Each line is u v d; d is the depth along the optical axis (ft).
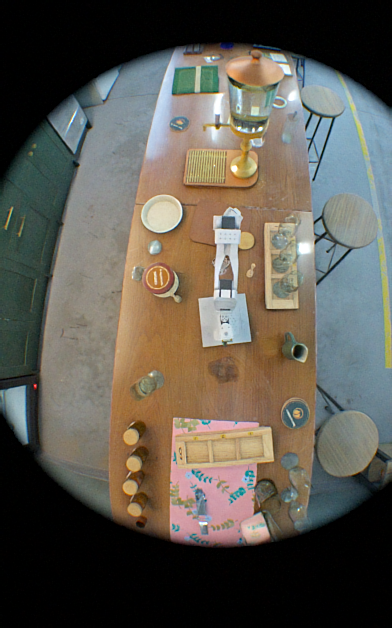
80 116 5.748
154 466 2.114
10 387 4.033
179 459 2.048
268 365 2.293
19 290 4.528
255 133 1.924
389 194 6.102
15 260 4.331
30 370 4.831
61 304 5.558
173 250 2.515
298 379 2.267
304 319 2.374
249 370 2.286
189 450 2.094
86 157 6.366
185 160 2.726
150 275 2.207
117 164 6.290
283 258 2.439
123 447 2.147
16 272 4.387
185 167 2.647
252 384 2.261
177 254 2.506
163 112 2.884
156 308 2.401
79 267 5.731
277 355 2.311
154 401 2.234
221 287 1.571
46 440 4.930
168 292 2.273
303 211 2.612
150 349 2.326
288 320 2.373
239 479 2.089
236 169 2.579
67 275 5.695
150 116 6.623
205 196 2.632
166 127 2.830
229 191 2.642
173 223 2.557
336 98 4.058
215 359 2.306
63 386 5.192
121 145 6.420
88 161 6.335
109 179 6.198
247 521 1.895
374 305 5.523
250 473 2.099
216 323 2.340
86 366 5.285
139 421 2.197
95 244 5.840
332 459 2.900
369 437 2.944
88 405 5.118
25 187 4.325
